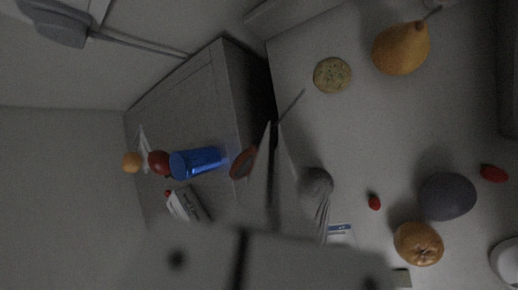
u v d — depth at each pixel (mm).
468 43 170
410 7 196
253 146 169
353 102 261
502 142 165
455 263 201
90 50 250
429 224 218
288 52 308
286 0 226
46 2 144
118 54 287
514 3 141
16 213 332
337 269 51
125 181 583
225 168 304
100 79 351
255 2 243
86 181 473
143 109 464
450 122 192
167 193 412
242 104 300
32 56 221
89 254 441
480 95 170
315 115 298
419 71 205
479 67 168
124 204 567
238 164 185
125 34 243
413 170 226
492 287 185
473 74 171
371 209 265
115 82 387
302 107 310
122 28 228
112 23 212
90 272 431
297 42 296
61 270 377
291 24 286
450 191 165
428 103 204
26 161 355
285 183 98
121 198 561
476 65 169
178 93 355
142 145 474
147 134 467
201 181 350
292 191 94
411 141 223
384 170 249
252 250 52
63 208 408
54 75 279
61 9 151
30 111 370
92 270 437
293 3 234
